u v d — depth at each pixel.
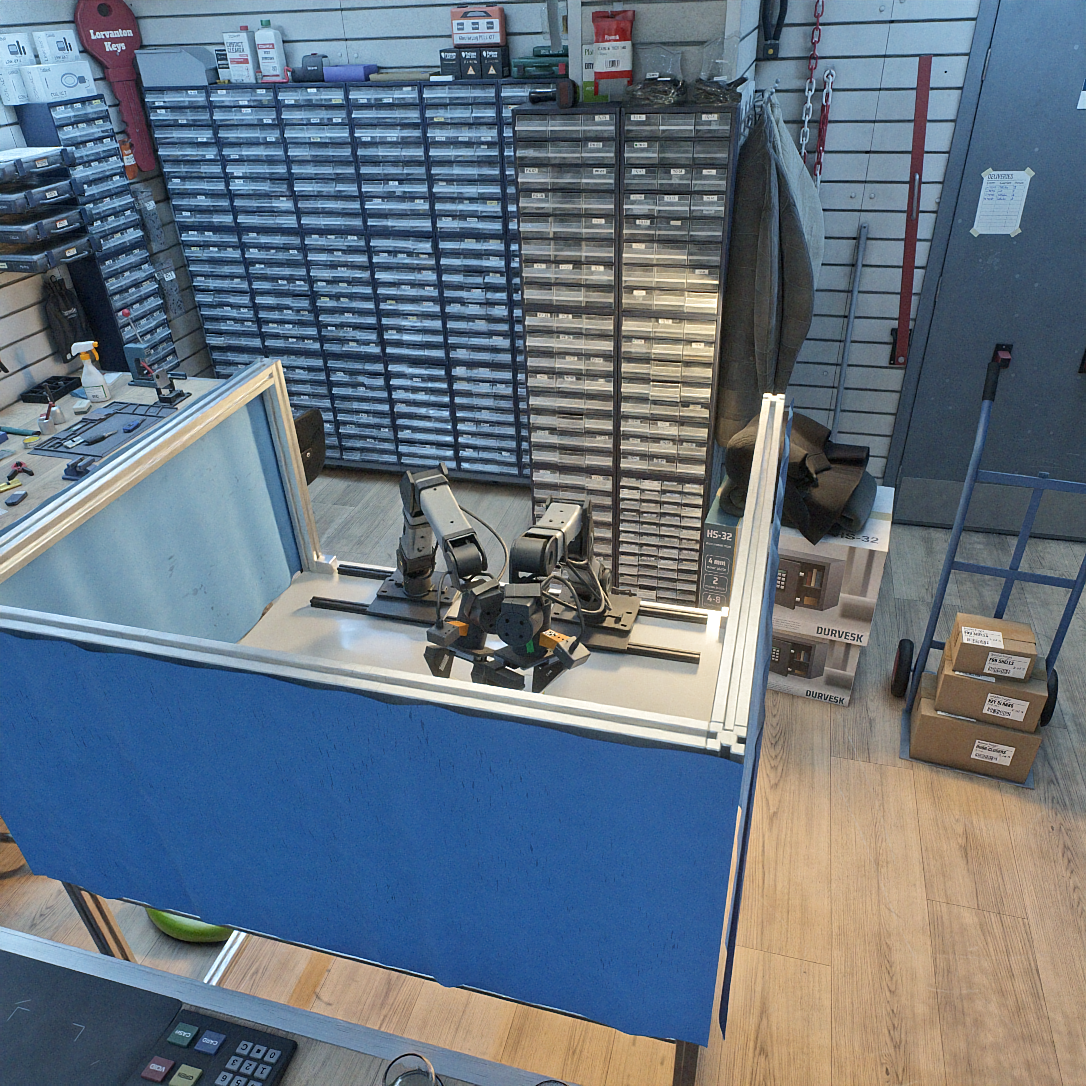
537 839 1.032
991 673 2.481
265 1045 1.209
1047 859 2.376
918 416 3.558
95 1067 1.209
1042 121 2.910
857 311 3.397
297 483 2.033
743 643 1.043
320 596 2.091
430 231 3.533
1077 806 2.521
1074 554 3.594
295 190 3.591
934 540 3.723
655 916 1.045
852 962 2.150
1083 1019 2.013
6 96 3.054
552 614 1.936
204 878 1.297
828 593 2.653
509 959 1.187
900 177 3.109
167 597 1.720
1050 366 3.319
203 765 1.140
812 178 3.187
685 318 2.563
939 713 2.583
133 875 1.355
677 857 0.980
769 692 2.973
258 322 3.986
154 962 2.223
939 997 2.069
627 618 1.913
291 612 2.041
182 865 1.283
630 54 2.290
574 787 0.958
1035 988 2.078
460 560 1.524
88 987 1.309
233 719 1.070
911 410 3.550
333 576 2.161
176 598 1.747
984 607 3.321
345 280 3.759
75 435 2.985
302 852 1.200
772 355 2.697
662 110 2.280
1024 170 2.999
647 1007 1.151
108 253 3.436
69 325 3.390
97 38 3.391
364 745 1.028
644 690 1.769
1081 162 2.943
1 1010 1.284
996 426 3.495
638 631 1.931
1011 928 2.210
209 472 1.787
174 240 4.008
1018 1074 1.918
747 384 2.775
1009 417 3.463
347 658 1.891
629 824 0.962
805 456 2.459
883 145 3.070
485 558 1.539
